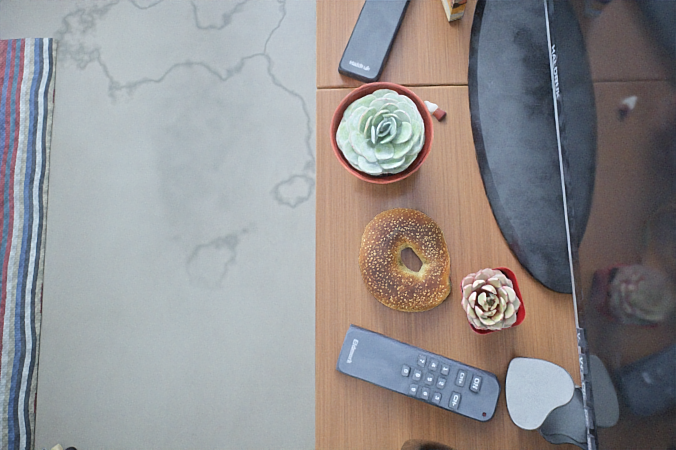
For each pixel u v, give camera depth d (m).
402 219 0.508
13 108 1.190
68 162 1.171
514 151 0.536
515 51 0.559
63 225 1.141
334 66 0.571
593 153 0.399
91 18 1.246
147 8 1.253
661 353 0.308
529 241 0.519
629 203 0.343
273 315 1.106
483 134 0.542
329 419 0.495
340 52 0.575
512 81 0.552
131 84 1.212
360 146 0.464
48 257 1.126
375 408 0.498
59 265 1.122
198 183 1.164
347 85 0.567
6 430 1.047
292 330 1.100
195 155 1.178
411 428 0.495
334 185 0.543
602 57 0.379
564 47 0.457
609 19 0.366
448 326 0.515
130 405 1.065
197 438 1.054
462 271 0.526
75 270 1.121
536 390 0.483
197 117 1.197
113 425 1.056
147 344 1.091
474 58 0.562
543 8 0.570
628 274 0.347
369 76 0.548
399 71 0.571
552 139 0.538
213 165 1.174
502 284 0.473
